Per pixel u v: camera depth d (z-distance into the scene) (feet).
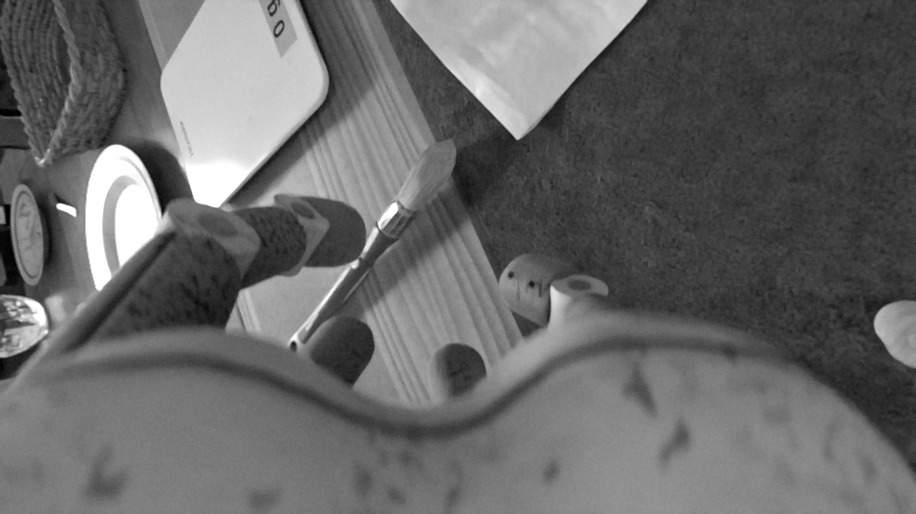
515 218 0.914
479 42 0.881
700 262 0.734
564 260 0.863
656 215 0.765
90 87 1.885
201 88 1.455
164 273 0.227
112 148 1.995
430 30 0.862
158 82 1.871
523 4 0.842
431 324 1.077
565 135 0.842
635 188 0.781
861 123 0.612
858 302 0.628
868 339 0.626
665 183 0.754
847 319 0.637
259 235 0.322
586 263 0.840
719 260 0.719
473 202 0.967
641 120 0.767
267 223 0.338
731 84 0.691
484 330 0.995
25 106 2.233
